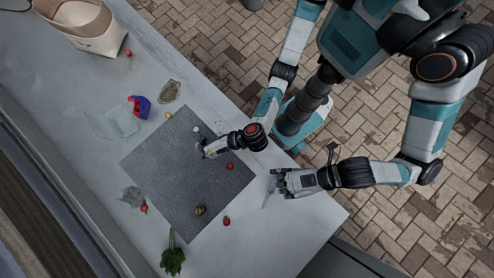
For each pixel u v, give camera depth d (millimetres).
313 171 549
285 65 731
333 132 1770
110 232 708
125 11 994
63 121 870
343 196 1649
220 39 1996
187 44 1987
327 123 1791
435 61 441
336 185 501
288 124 1346
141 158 826
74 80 913
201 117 866
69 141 850
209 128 851
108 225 728
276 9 2066
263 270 732
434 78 459
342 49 629
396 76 1880
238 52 1961
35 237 554
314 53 1947
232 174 807
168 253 702
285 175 577
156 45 949
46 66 930
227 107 875
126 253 692
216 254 746
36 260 517
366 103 1825
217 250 749
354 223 1602
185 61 928
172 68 921
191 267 738
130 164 821
